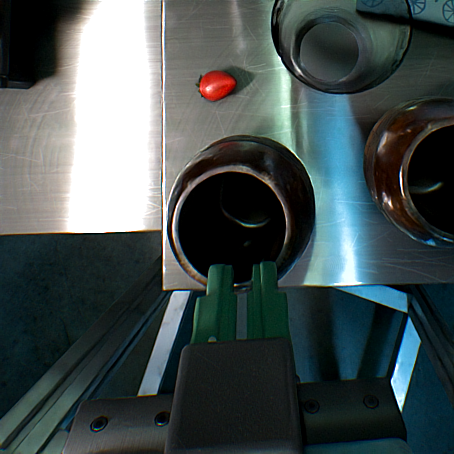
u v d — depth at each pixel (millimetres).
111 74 563
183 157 370
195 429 116
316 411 144
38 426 369
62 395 408
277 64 378
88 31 571
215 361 135
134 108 557
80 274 1128
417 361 1081
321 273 356
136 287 633
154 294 630
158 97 558
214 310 199
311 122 371
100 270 1128
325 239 359
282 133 371
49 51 569
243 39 381
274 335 186
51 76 565
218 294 208
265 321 193
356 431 138
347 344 1090
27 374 1103
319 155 368
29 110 560
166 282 358
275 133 371
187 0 387
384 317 1095
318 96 374
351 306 1100
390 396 149
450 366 713
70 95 561
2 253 1140
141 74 562
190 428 116
